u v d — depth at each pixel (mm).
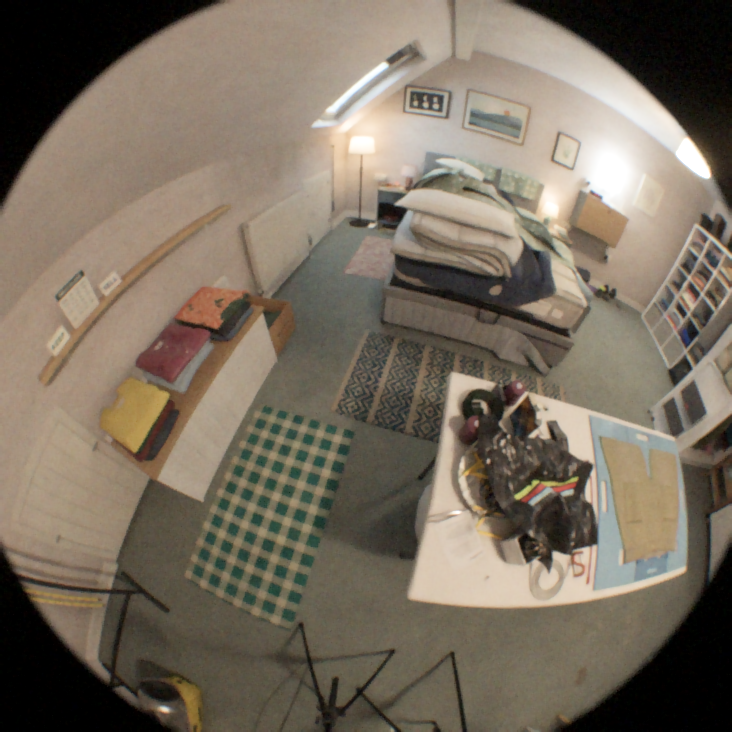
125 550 882
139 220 766
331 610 895
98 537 729
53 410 545
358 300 2116
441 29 658
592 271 2633
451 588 431
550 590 395
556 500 452
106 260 681
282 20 278
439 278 1555
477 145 2063
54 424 550
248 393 1448
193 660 600
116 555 828
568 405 710
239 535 1071
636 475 534
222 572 944
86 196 398
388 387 1624
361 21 436
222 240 1372
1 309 238
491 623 822
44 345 480
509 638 752
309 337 1853
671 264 1803
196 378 1059
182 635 680
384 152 2447
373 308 2061
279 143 1437
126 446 709
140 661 468
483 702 516
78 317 590
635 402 1603
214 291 1202
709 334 823
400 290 1688
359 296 2148
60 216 336
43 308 443
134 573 818
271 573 978
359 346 1814
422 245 1386
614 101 732
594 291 2502
